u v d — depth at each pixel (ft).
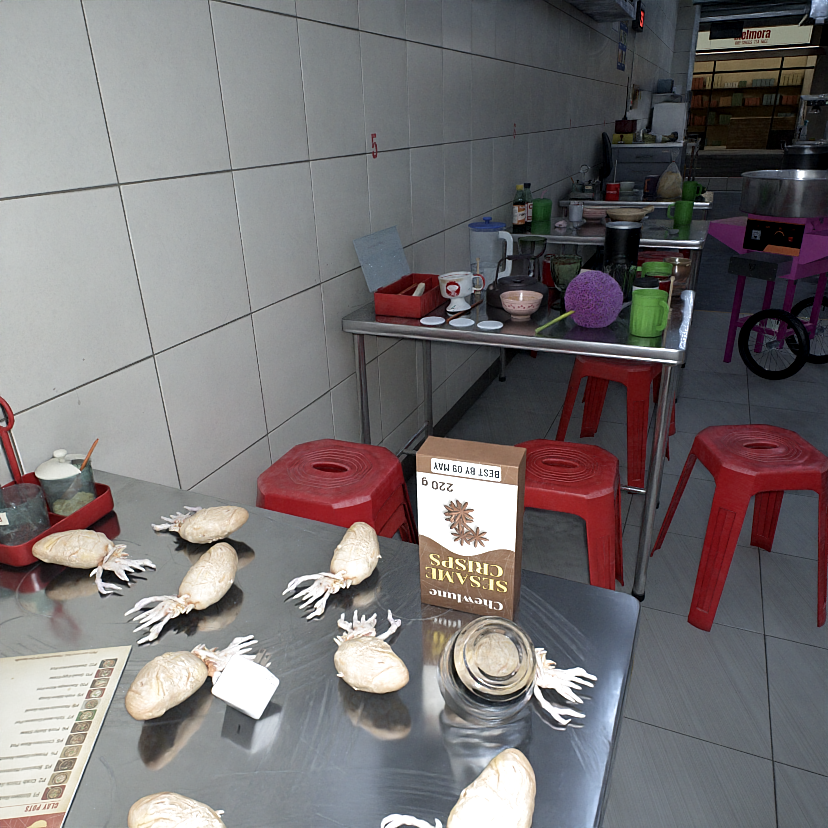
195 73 4.064
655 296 5.324
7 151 3.061
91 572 2.638
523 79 10.425
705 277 17.654
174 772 1.840
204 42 4.097
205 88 4.158
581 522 7.272
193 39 4.011
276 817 1.712
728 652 5.469
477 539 2.247
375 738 1.921
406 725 1.959
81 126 3.395
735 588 6.195
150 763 1.868
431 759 1.853
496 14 8.871
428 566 2.367
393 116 6.547
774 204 10.014
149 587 2.584
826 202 9.736
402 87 6.639
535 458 5.557
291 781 1.805
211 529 2.760
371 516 4.465
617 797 4.343
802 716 4.875
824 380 10.804
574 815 1.692
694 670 5.306
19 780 1.820
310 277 5.568
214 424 4.688
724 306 15.015
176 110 3.964
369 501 4.432
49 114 3.226
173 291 4.146
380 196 6.527
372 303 6.477
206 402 4.578
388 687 1.961
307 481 4.619
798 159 20.724
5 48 2.989
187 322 4.298
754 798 4.307
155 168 3.878
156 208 3.927
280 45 4.779
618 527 5.958
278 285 5.163
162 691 1.943
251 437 5.115
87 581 2.631
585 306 5.320
